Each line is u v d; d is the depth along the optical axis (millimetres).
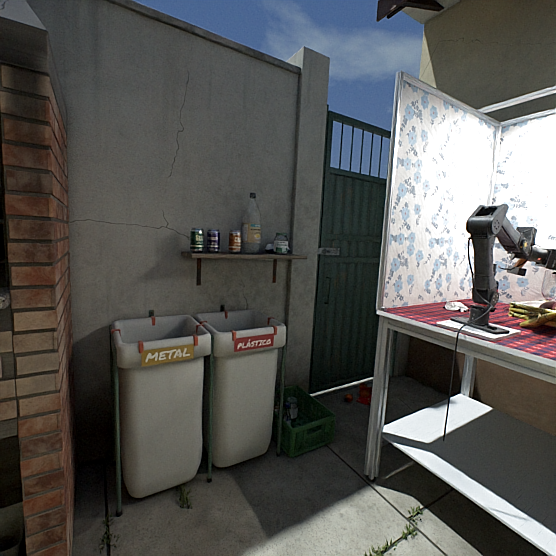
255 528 1190
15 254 775
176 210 1539
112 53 1310
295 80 1784
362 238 2255
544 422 1842
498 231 1025
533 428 1552
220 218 1663
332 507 1304
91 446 1475
